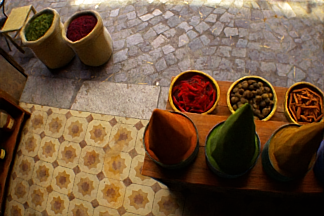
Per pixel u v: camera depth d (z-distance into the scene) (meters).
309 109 1.055
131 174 1.672
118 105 1.895
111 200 1.619
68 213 1.621
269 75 1.787
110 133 1.816
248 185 0.895
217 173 0.891
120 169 1.698
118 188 1.646
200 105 1.182
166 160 0.870
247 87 1.162
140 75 1.966
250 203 1.463
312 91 1.108
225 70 1.862
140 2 2.292
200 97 1.168
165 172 0.972
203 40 2.000
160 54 2.013
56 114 1.960
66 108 1.970
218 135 0.740
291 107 1.106
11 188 1.763
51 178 1.748
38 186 1.737
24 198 1.712
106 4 2.367
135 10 2.261
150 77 1.944
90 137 1.830
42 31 1.768
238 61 1.874
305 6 1.988
